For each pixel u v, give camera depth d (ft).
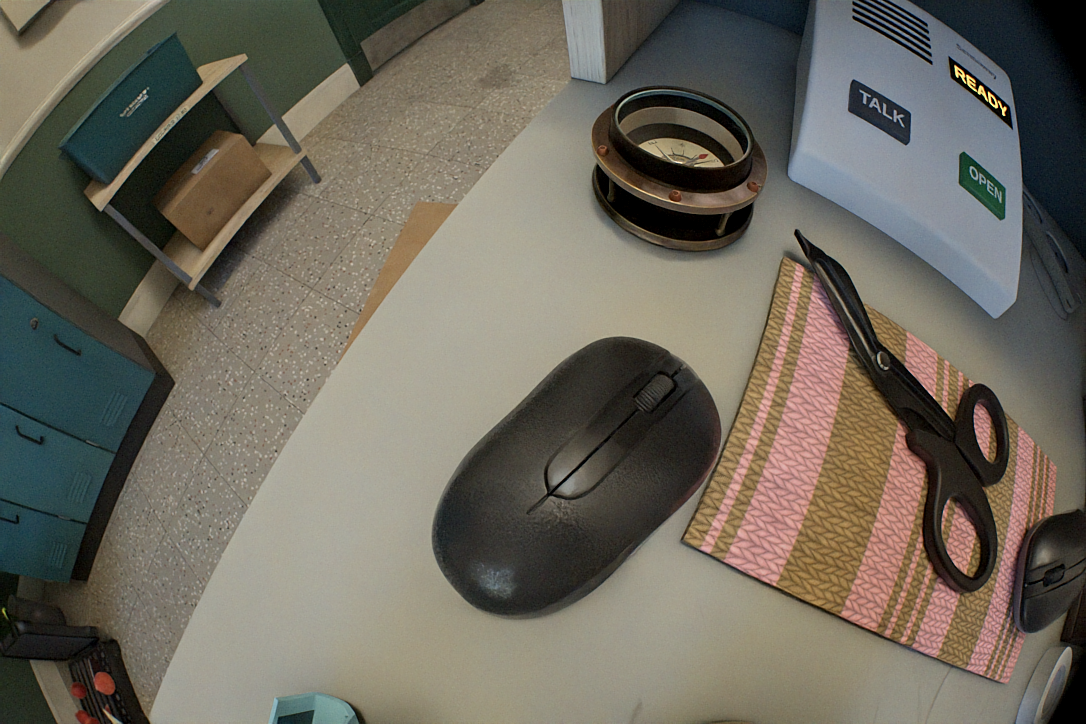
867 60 0.381
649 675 0.347
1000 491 0.249
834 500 0.352
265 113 4.565
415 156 4.427
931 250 0.406
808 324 0.437
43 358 2.287
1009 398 0.296
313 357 3.606
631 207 0.557
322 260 4.061
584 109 0.691
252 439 3.421
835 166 0.460
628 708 0.335
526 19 5.658
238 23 3.399
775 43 0.732
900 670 0.237
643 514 0.334
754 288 0.490
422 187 4.171
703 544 0.378
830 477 0.364
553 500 0.335
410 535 0.463
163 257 3.310
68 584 3.244
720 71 0.693
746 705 0.299
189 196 3.401
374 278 3.802
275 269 4.192
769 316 0.455
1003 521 0.229
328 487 0.505
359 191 4.381
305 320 3.796
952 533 0.271
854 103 0.406
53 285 2.677
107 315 3.722
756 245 0.513
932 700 0.185
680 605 0.371
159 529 3.270
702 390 0.401
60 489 2.695
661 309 0.507
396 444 0.510
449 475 0.482
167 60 2.342
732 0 0.797
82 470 2.943
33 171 2.183
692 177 0.442
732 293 0.494
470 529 0.351
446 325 0.560
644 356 0.413
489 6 6.238
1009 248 0.278
